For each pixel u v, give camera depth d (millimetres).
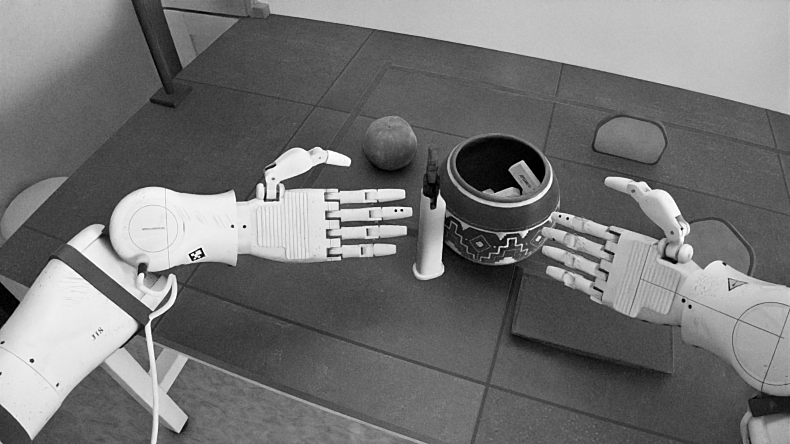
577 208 748
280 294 654
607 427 534
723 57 882
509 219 577
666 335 579
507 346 602
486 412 550
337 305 643
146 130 882
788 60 837
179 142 857
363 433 1250
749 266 596
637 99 930
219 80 980
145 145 854
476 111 903
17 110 1265
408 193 771
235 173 804
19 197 1284
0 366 347
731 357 358
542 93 940
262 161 822
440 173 628
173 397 1309
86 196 775
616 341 575
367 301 646
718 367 575
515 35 1004
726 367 575
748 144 846
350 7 1084
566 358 590
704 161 816
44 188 1292
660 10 866
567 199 760
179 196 459
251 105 923
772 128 877
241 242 500
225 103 929
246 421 1269
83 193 780
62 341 387
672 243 441
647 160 804
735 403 545
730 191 769
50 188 1292
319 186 782
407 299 648
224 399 1308
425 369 585
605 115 896
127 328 430
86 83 1470
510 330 616
